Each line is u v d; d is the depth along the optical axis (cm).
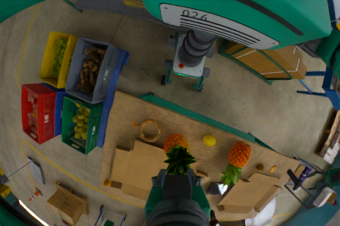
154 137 55.9
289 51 65.8
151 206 10.2
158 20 96.6
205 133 57.2
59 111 100.7
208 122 119.9
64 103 92.7
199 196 11.9
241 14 16.0
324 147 140.3
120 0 88.7
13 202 199.3
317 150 157.6
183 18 22.2
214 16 18.9
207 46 50.1
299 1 7.7
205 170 62.6
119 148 52.8
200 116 118.3
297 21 10.8
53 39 80.9
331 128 134.1
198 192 12.8
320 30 9.1
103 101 116.1
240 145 51.5
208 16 19.4
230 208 71.7
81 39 81.6
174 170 35.7
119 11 92.2
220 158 60.9
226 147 59.4
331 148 136.7
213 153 60.0
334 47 10.5
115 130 56.2
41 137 80.4
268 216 136.7
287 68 75.4
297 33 13.4
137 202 69.1
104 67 91.0
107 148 58.7
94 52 92.6
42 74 85.8
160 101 114.3
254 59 96.5
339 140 126.8
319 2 6.8
